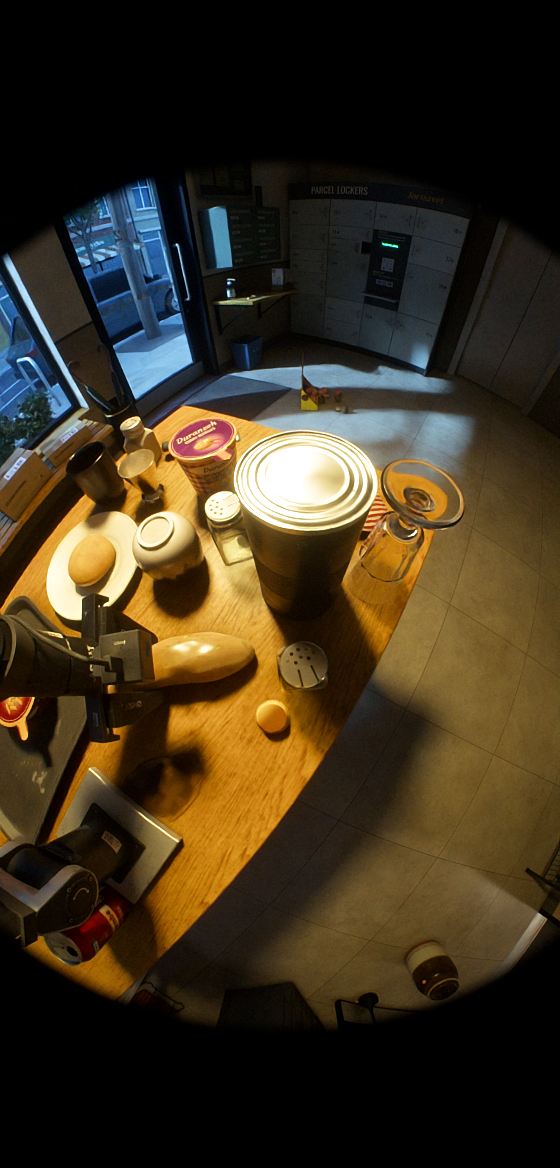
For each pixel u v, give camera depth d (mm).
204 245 1034
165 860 230
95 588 371
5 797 245
